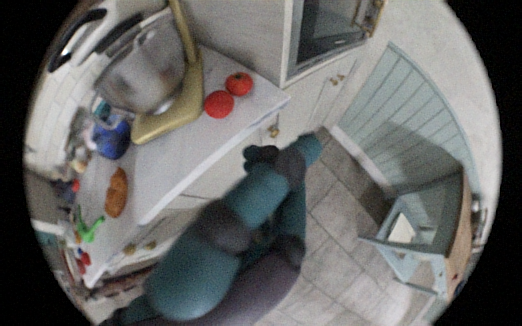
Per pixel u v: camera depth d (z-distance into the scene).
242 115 0.261
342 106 0.933
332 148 1.195
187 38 0.251
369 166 1.033
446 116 0.229
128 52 0.157
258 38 0.208
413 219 0.673
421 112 0.385
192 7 0.230
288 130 0.583
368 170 1.072
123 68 0.095
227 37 0.269
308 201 1.047
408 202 0.743
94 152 0.266
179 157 0.237
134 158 0.243
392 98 0.525
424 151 0.463
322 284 0.768
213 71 0.322
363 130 0.889
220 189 0.533
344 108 0.929
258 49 0.235
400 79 0.406
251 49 0.250
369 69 0.543
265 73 0.284
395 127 0.613
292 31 0.168
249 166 0.119
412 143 0.537
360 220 0.947
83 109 0.221
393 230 0.683
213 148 0.240
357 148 1.056
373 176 1.048
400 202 0.758
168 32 0.122
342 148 1.190
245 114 0.262
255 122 0.258
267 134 0.433
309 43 0.217
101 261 0.128
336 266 0.821
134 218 0.193
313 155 0.062
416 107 0.403
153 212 0.210
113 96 0.116
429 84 0.254
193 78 0.271
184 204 0.371
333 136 1.239
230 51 0.314
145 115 0.242
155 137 0.244
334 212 0.998
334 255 0.863
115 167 0.238
